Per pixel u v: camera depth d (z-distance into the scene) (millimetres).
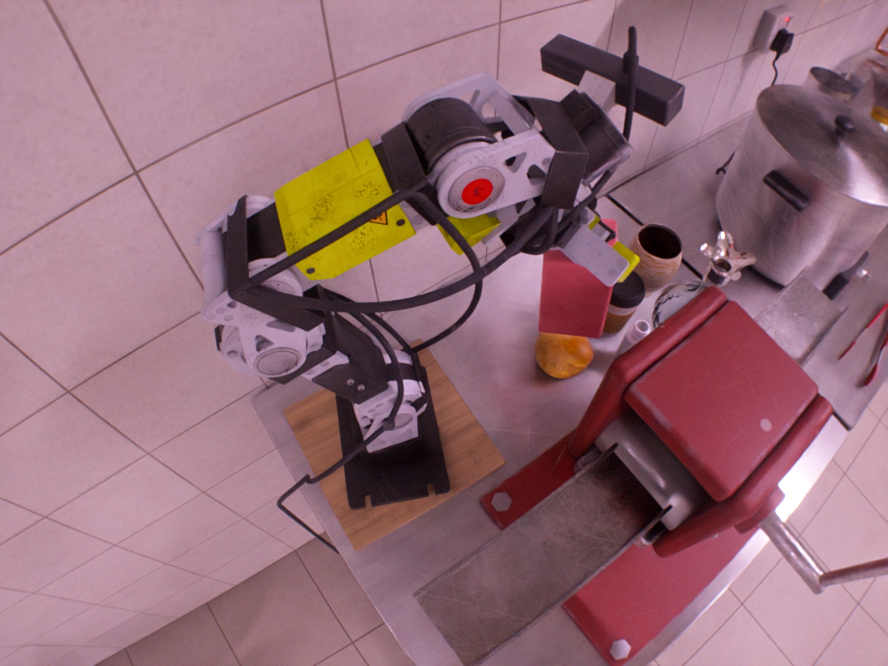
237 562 1190
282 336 374
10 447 508
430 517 642
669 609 553
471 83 338
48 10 273
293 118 470
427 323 795
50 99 314
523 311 803
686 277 833
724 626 1200
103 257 442
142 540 845
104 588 884
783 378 400
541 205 341
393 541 627
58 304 440
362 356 491
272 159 489
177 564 1001
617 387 421
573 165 325
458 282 318
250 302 323
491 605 410
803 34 988
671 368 409
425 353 757
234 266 321
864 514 1322
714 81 895
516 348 769
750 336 423
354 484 648
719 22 755
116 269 461
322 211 328
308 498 657
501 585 419
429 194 315
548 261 539
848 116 702
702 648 1175
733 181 807
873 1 1115
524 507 632
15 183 338
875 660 1101
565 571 423
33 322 432
